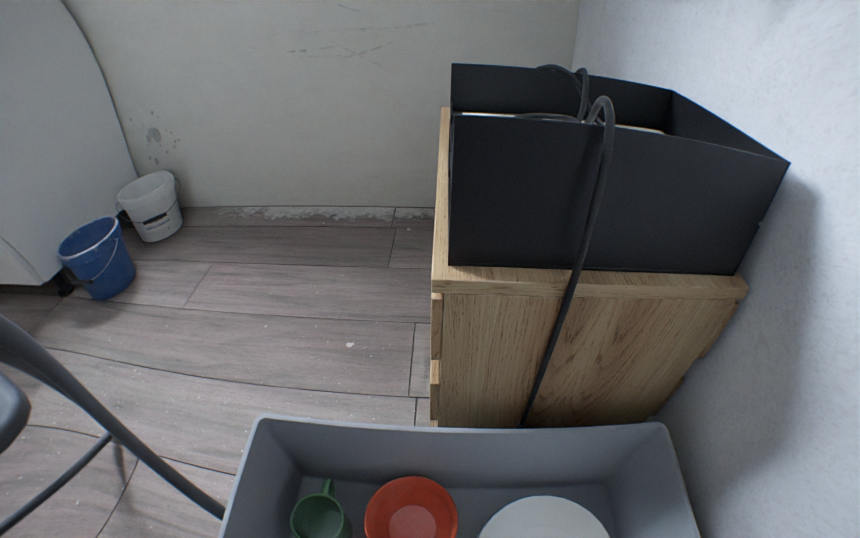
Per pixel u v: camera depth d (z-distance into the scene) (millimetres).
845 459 228
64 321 830
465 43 941
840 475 231
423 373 768
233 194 1284
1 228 707
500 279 339
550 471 527
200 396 699
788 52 272
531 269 350
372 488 576
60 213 854
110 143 1030
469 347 400
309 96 1052
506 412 492
